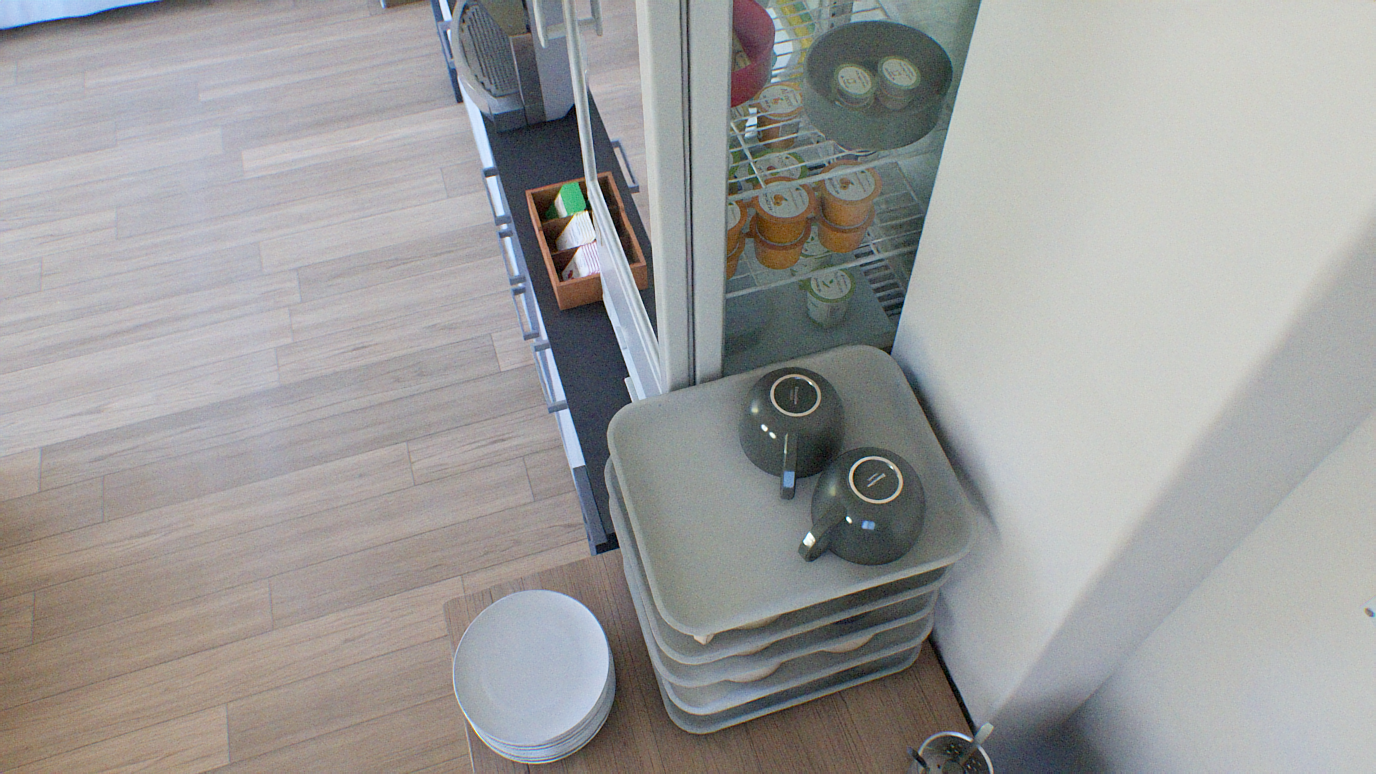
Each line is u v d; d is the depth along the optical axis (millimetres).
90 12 3509
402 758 2191
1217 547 991
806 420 1136
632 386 1637
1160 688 1217
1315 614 930
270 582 2421
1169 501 837
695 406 1240
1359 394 769
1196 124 670
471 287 2913
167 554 2467
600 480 1573
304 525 2503
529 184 1931
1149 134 717
